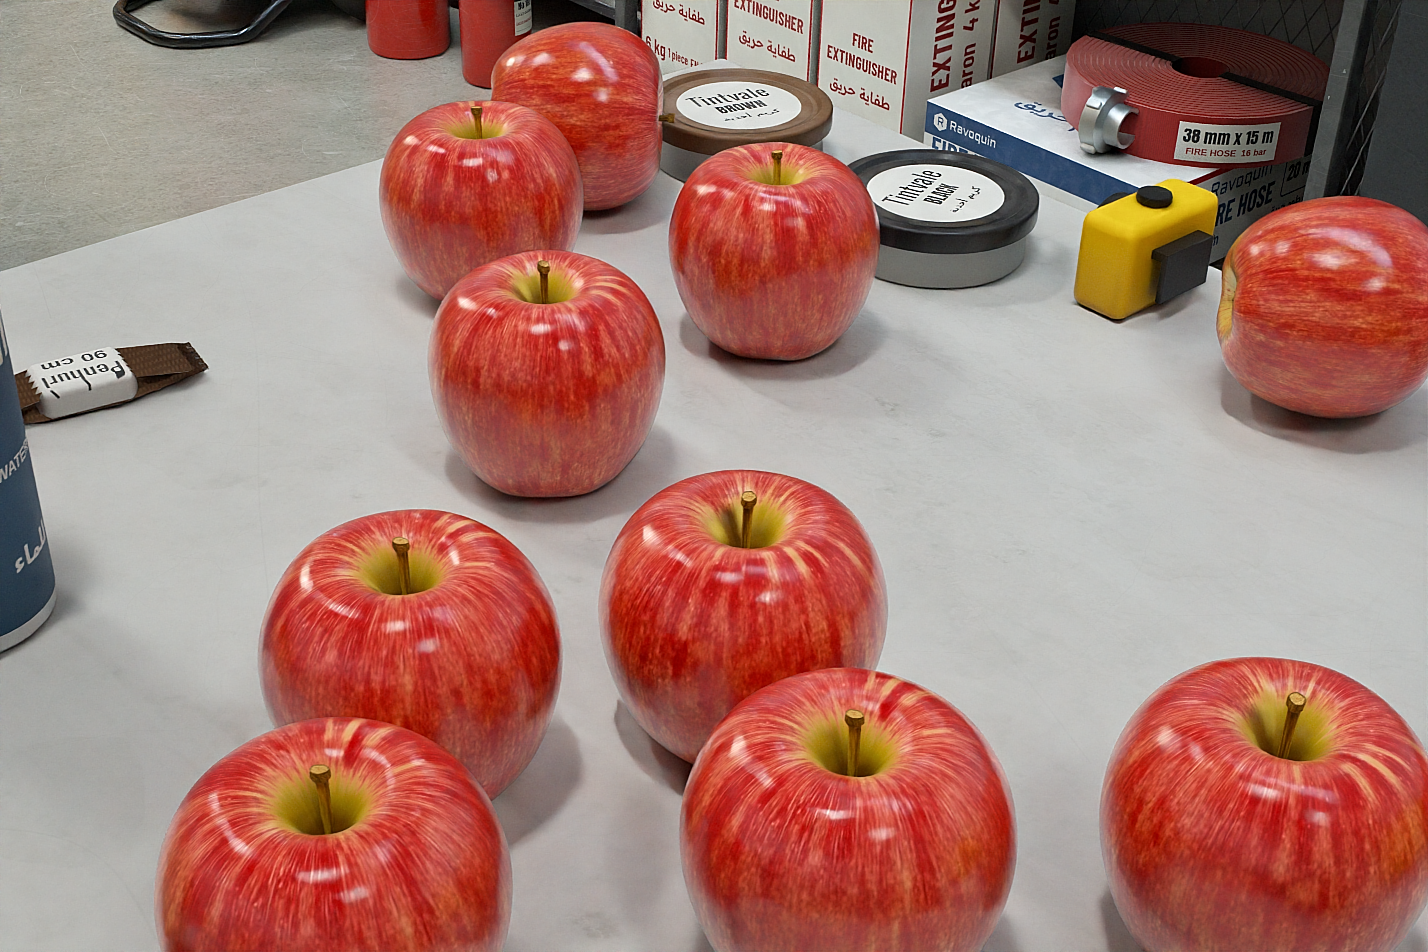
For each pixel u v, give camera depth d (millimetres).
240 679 549
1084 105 2302
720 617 477
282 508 623
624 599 493
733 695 482
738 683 481
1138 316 748
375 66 3141
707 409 682
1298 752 442
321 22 3309
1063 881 488
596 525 619
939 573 600
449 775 417
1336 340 639
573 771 519
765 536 507
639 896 481
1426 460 663
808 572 483
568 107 766
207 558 599
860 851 405
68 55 3153
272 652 472
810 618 480
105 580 588
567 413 592
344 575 475
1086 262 741
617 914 475
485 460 609
